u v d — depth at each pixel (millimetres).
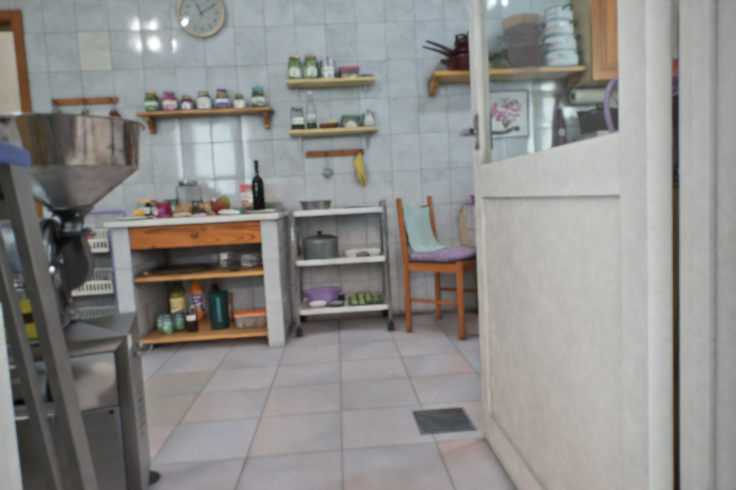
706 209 672
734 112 629
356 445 1748
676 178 878
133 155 1346
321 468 1609
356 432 1845
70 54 3351
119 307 2922
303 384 2359
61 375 862
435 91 3480
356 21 3455
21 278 1181
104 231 3422
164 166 3447
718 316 675
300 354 2824
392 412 1999
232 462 1677
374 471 1575
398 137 3536
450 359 2603
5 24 3347
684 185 727
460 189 3593
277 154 3490
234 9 3397
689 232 722
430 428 1836
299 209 3530
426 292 3637
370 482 1515
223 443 1814
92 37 3352
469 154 3578
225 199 3203
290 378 2448
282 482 1540
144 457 1428
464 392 2162
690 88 703
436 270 2995
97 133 1230
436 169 3571
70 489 1250
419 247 3173
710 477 699
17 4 3306
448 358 2621
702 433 705
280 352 2881
